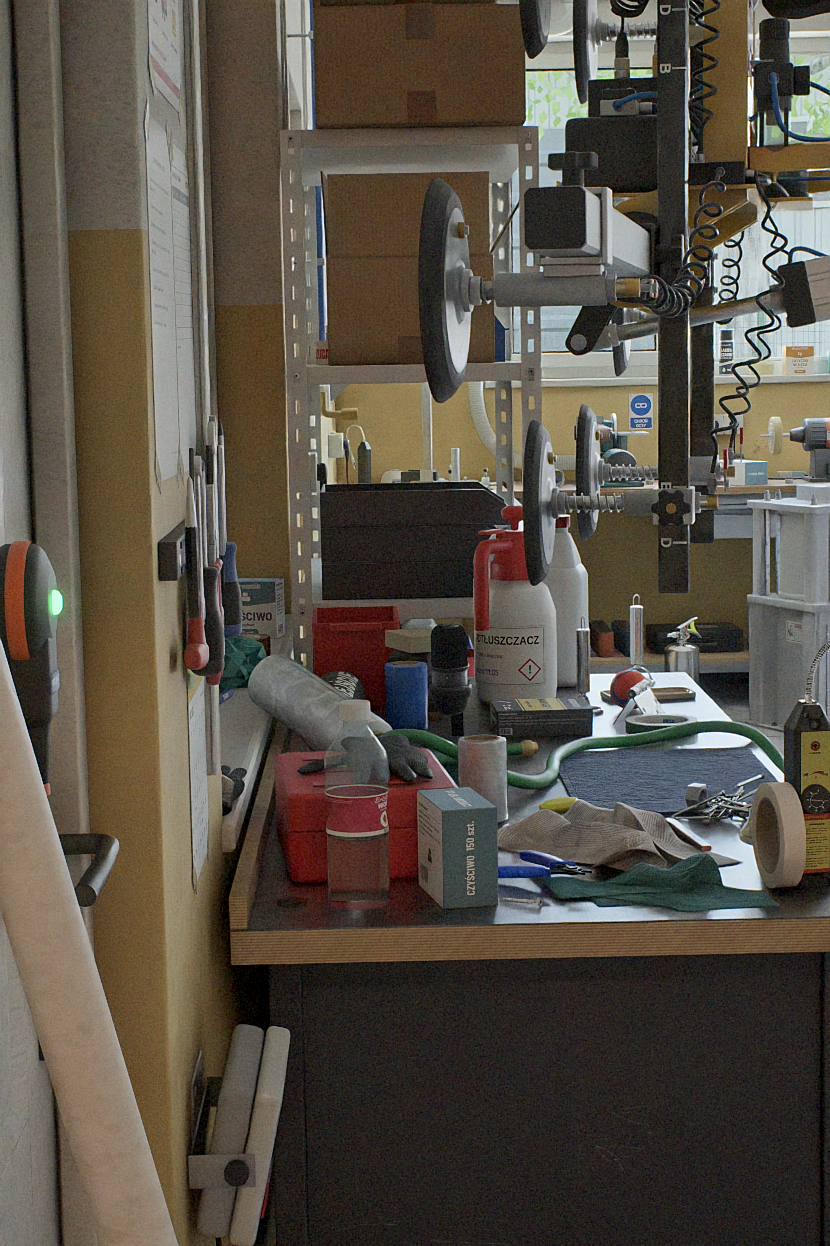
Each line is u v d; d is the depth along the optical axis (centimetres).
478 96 382.7
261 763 326.0
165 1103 183.2
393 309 400.2
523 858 252.3
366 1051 243.5
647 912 229.9
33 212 170.0
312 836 244.3
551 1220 246.1
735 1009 243.6
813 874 239.7
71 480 173.5
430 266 220.7
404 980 242.6
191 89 218.7
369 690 366.9
